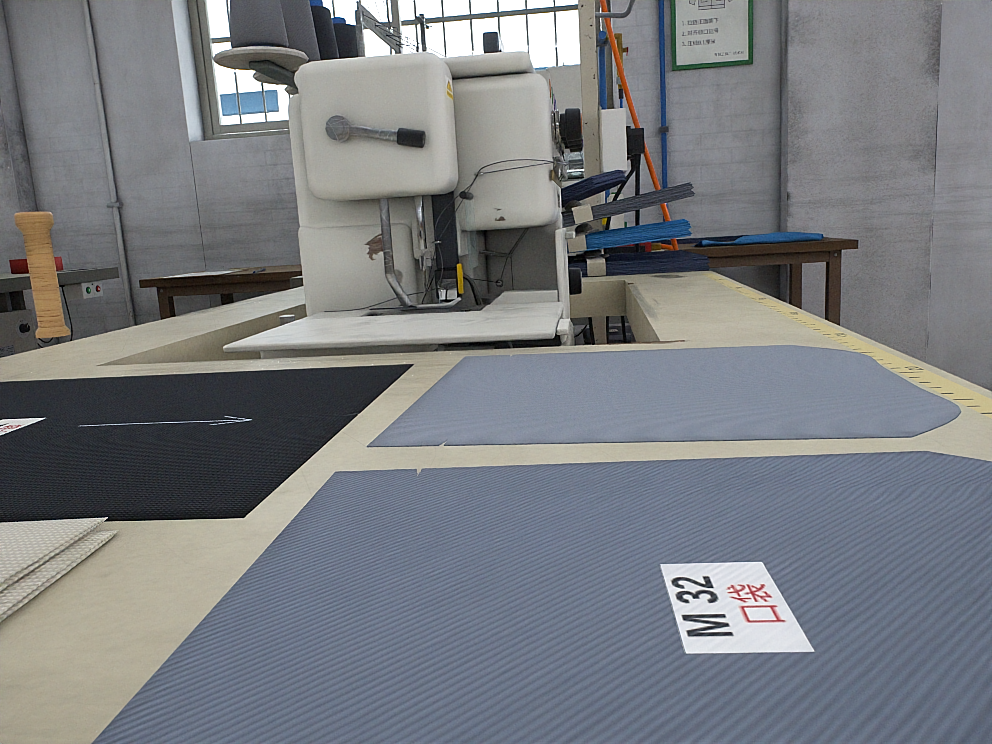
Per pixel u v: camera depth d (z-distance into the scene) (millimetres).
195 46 3591
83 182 3615
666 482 210
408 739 111
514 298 647
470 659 130
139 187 3591
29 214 637
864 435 242
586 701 117
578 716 114
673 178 3331
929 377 315
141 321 3714
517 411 299
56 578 172
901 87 3060
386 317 592
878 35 3034
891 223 3159
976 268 3269
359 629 142
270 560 175
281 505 212
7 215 3559
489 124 625
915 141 3092
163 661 137
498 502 203
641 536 176
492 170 632
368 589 158
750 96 3237
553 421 281
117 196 3611
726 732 108
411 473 231
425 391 349
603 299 900
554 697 118
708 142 3289
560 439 258
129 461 262
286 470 241
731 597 146
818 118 3114
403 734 112
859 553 161
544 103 622
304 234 659
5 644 146
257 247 3585
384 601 152
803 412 273
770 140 3261
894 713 110
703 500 195
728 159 3293
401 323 548
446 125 582
